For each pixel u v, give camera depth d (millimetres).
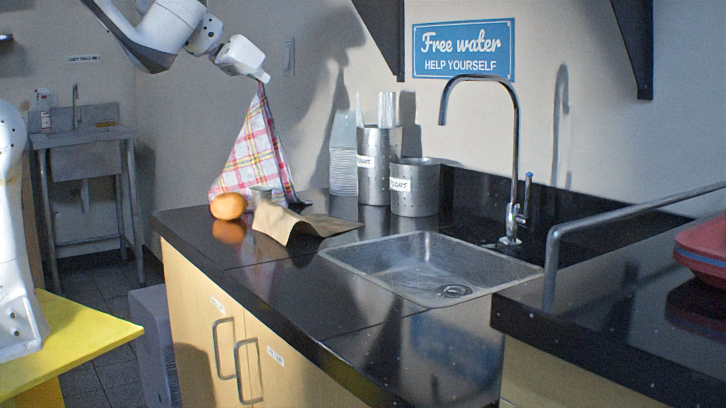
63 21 3212
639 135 859
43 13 3127
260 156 1240
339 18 1514
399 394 528
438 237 1035
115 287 3288
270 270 865
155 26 988
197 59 2471
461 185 1187
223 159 2331
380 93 1266
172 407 1825
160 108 3059
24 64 3128
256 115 1229
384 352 611
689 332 353
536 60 1011
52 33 3189
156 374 1863
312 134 1709
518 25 1031
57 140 2819
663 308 396
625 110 874
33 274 2842
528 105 1044
